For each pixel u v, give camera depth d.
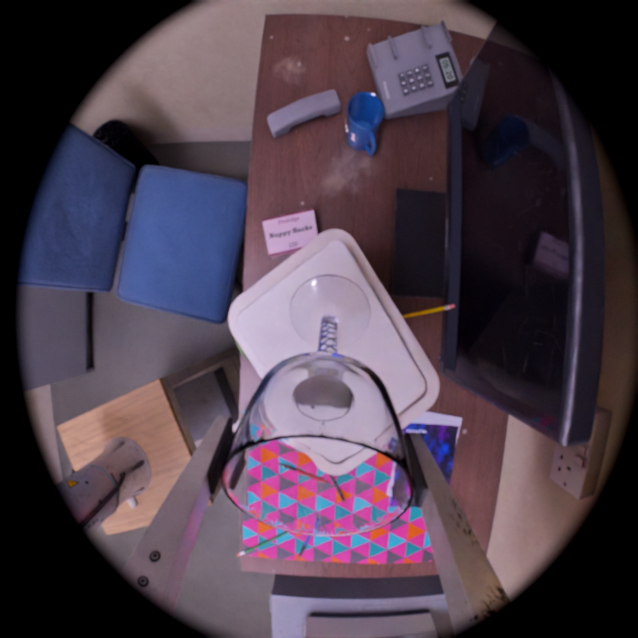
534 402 0.291
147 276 0.918
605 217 0.412
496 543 0.661
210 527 1.414
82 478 0.504
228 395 1.197
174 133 1.282
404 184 0.662
